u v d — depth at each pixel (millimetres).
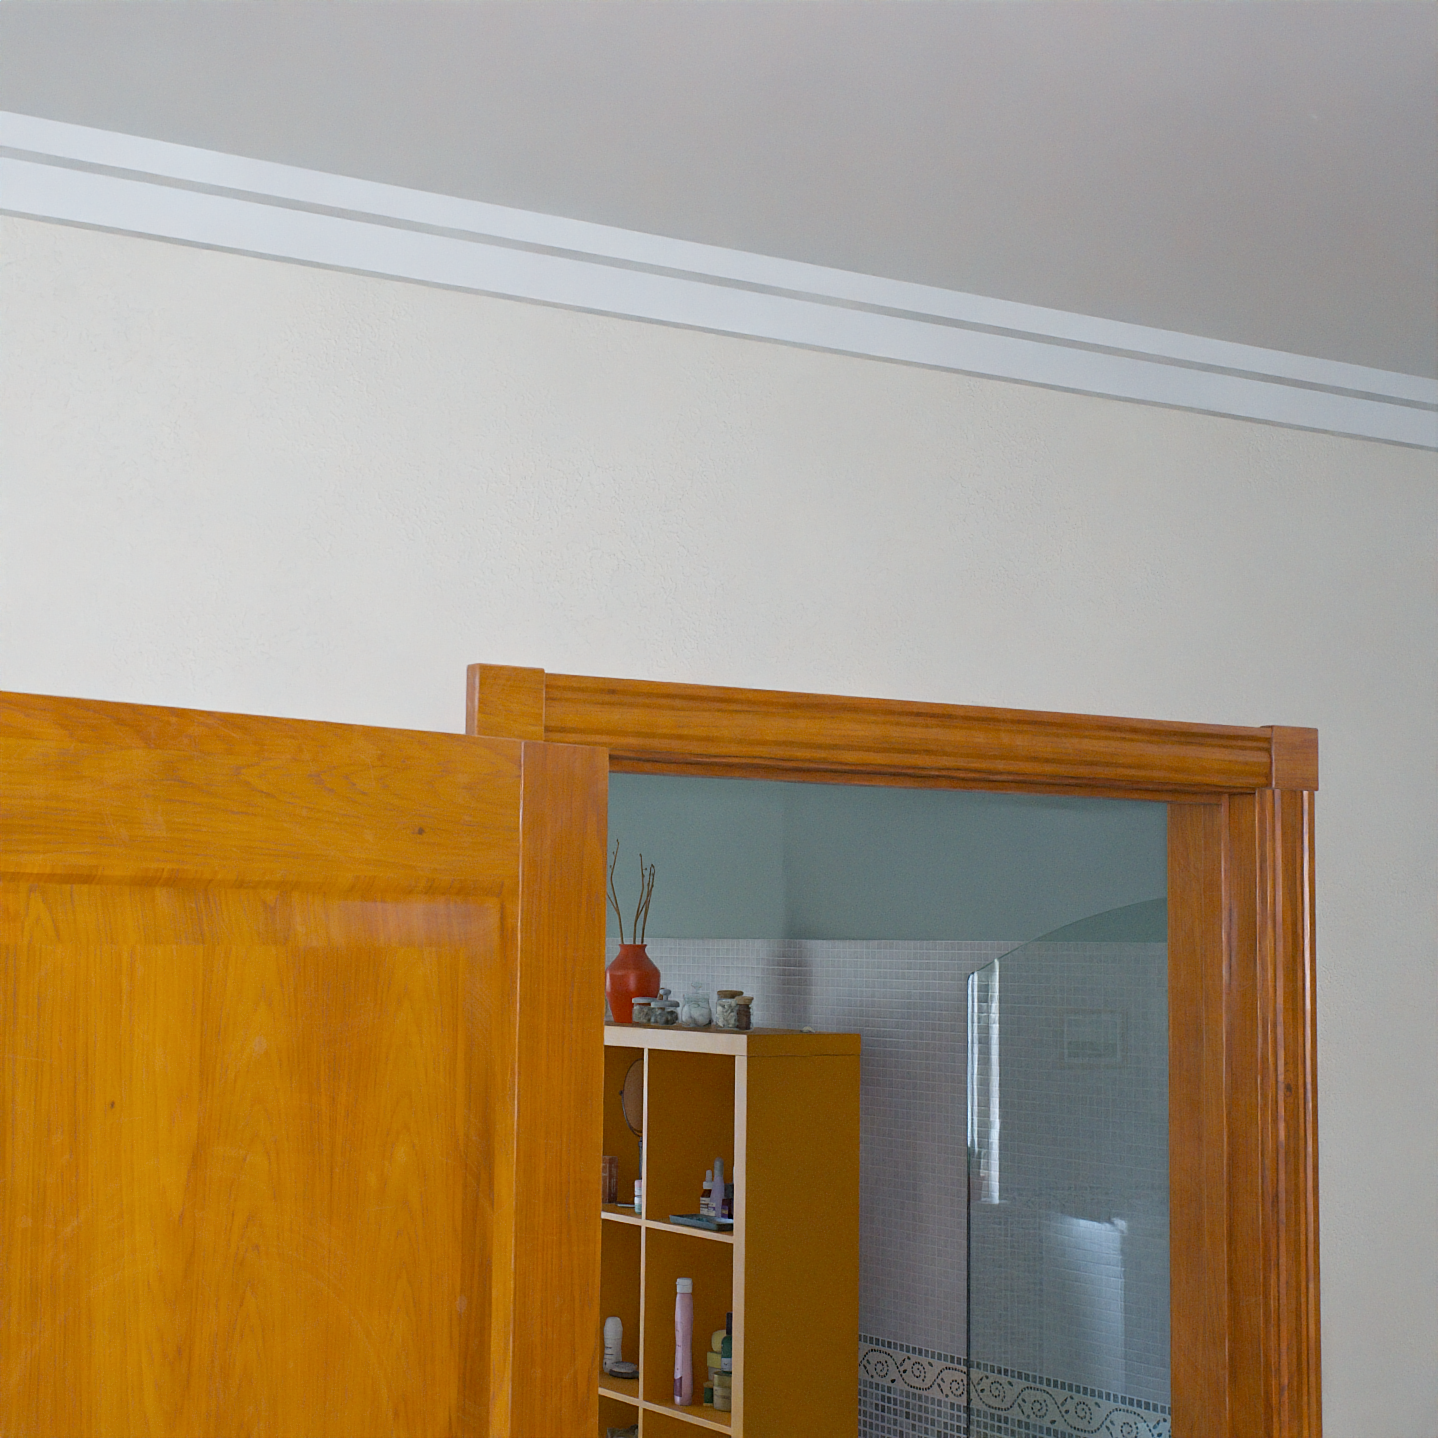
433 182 2369
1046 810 4858
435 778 2229
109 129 2229
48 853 1929
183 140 2256
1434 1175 3117
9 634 2211
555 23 1957
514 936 2294
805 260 2621
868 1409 5216
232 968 2057
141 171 2249
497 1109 2278
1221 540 2999
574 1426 2317
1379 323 2859
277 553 2351
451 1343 2215
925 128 2196
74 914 1953
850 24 1952
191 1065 2022
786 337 2653
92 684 2248
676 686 2551
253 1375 2054
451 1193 2223
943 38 1980
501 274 2474
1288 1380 2941
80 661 2244
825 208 2436
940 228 2500
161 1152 1997
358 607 2392
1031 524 2844
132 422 2285
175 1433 1994
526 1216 2285
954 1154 5024
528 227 2456
